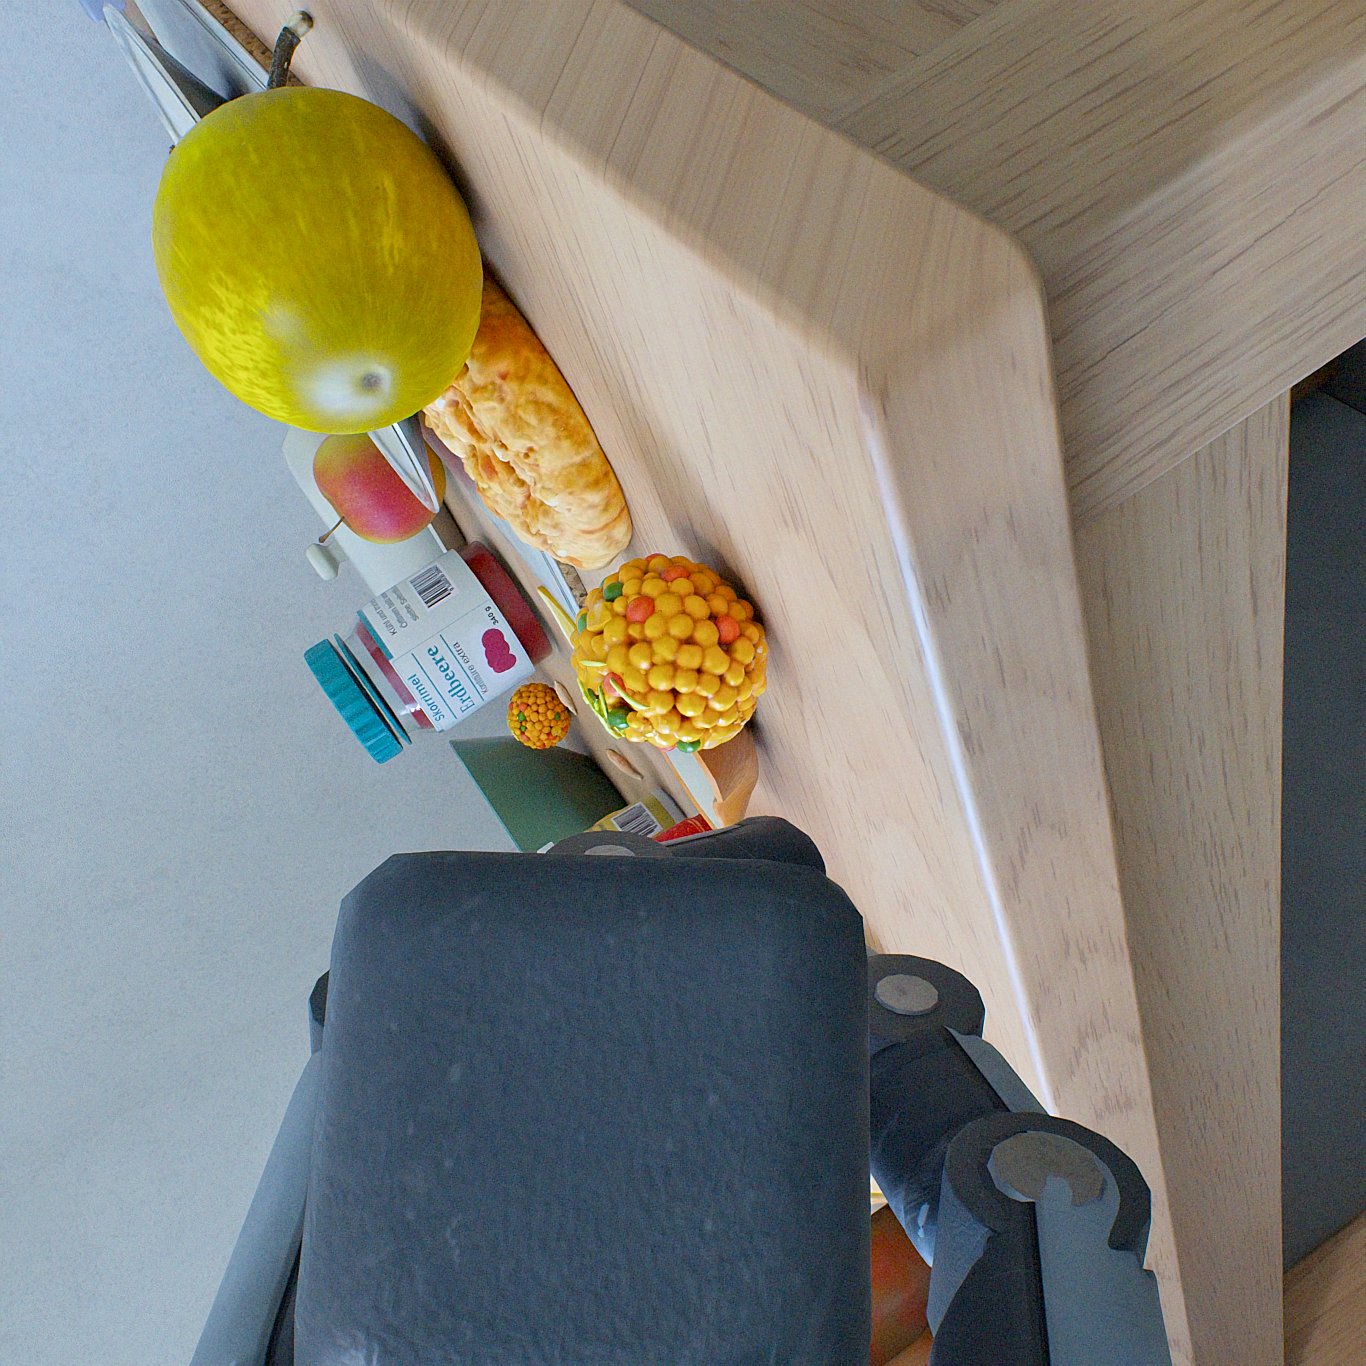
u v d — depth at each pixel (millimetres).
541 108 242
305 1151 130
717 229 208
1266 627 352
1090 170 224
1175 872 405
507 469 350
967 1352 142
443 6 274
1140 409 247
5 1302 1206
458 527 861
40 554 945
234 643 1056
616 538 366
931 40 295
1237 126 221
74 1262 1209
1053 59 244
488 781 965
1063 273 219
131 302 882
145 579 992
